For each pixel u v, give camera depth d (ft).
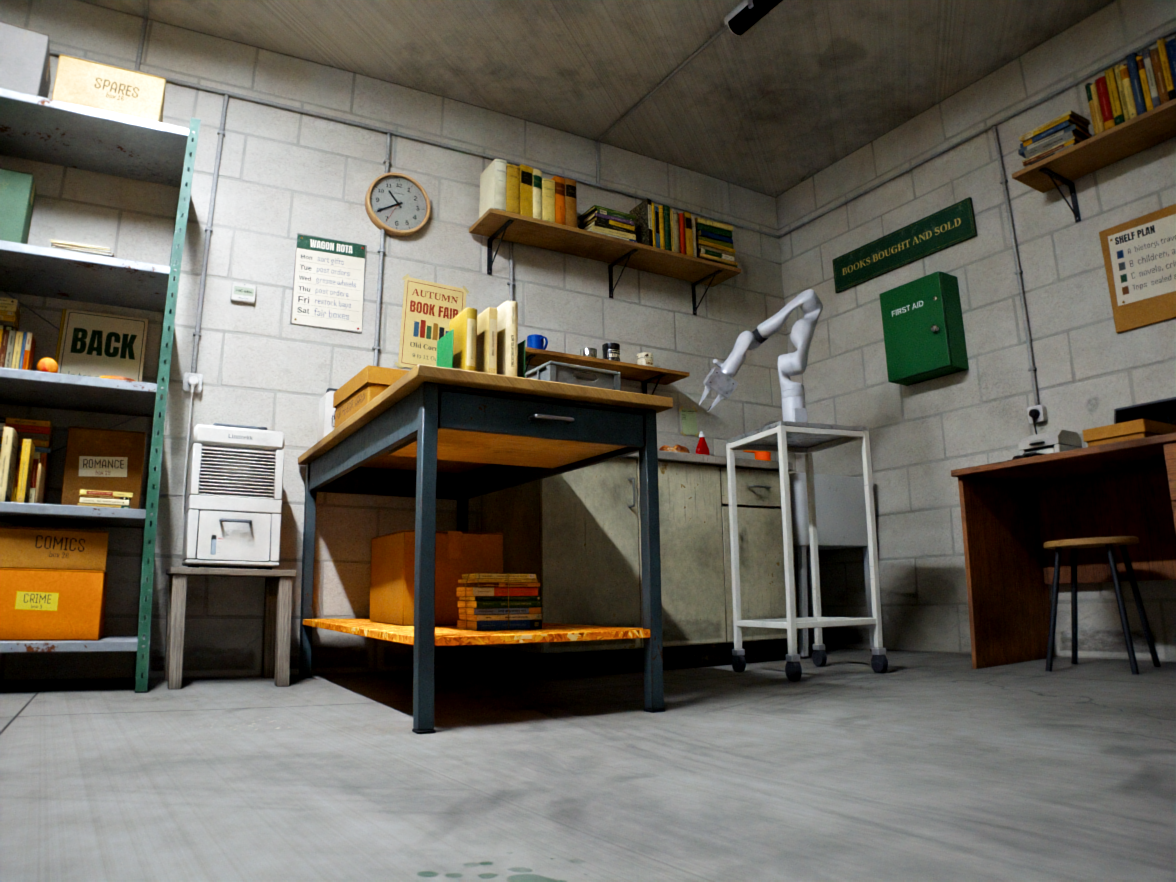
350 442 8.486
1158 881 2.540
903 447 12.912
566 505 10.205
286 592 8.977
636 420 7.406
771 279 15.631
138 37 10.344
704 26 11.040
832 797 3.857
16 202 8.755
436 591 8.334
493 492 11.337
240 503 9.033
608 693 8.359
